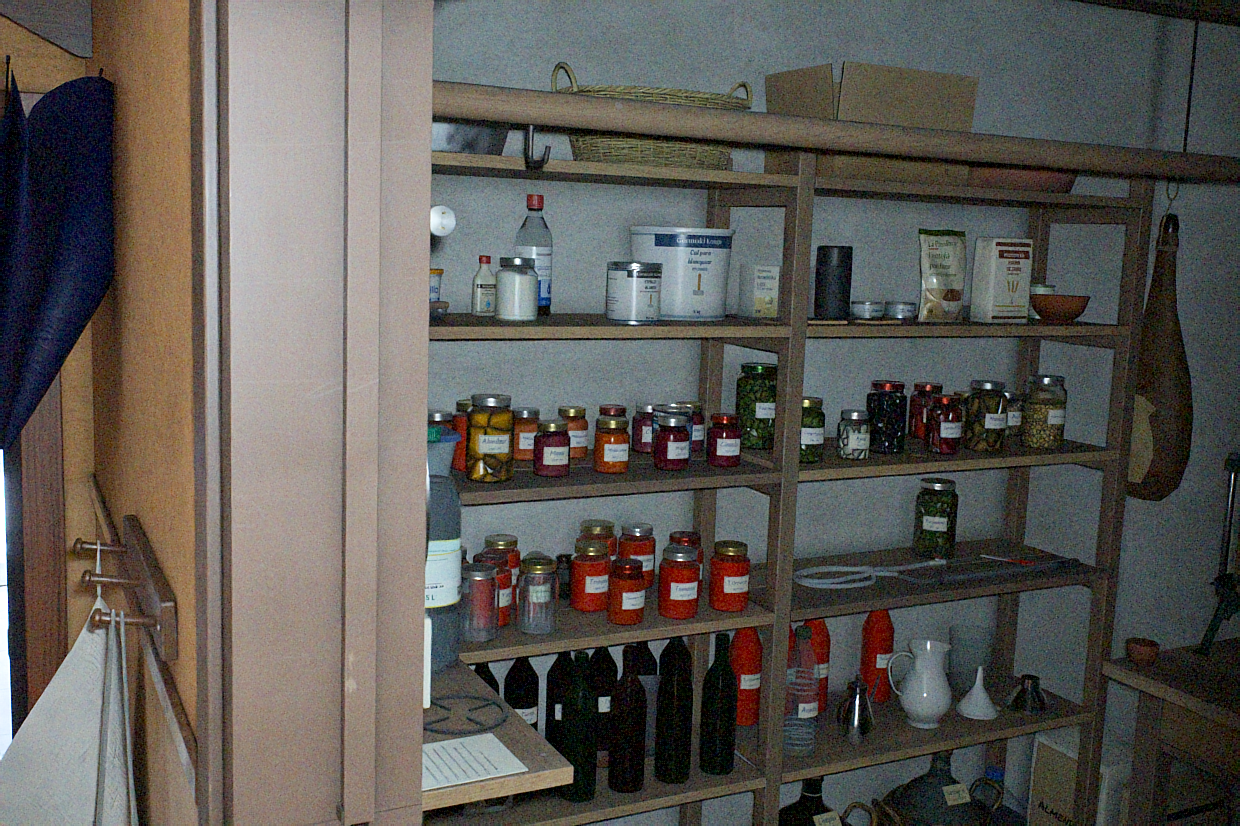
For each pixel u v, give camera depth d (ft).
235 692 3.015
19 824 4.818
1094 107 10.626
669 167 7.507
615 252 8.731
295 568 3.040
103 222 5.590
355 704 3.115
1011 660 10.881
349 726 3.116
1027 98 10.269
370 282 2.984
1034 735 11.365
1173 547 10.928
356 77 2.901
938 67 9.804
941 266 8.981
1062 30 10.341
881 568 9.606
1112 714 11.587
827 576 9.317
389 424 3.099
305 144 2.911
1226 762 8.565
